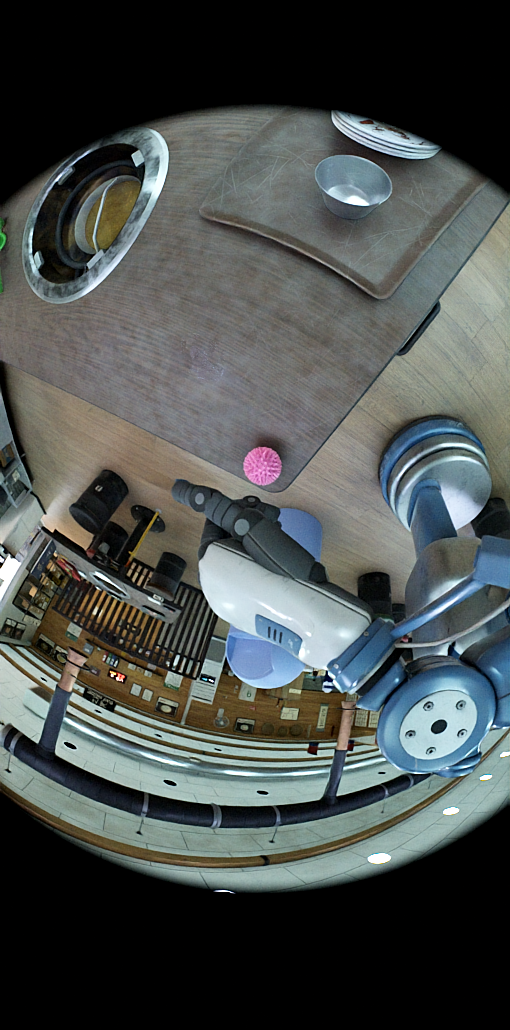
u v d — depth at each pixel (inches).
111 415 51.03
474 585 3.21
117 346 11.97
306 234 6.24
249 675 37.41
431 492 31.28
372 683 4.47
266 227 6.20
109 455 61.75
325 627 5.33
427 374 30.66
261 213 5.64
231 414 14.53
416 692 3.42
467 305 19.52
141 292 9.29
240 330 10.65
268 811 29.64
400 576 73.87
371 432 41.55
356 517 58.23
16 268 5.51
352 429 42.19
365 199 3.92
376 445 43.16
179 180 3.85
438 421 33.10
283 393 12.86
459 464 29.34
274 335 10.56
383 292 7.27
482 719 2.03
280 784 67.59
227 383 13.06
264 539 6.86
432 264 5.51
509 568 2.51
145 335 11.36
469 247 3.74
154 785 41.14
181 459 57.05
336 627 5.31
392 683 4.02
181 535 83.37
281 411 13.71
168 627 101.62
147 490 69.16
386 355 9.85
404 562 67.66
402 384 33.45
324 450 46.98
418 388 32.93
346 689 4.74
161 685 173.88
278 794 55.25
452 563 20.43
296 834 21.76
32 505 98.32
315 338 10.24
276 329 10.31
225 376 12.76
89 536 113.64
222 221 5.82
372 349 9.86
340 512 58.24
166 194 4.54
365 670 4.55
